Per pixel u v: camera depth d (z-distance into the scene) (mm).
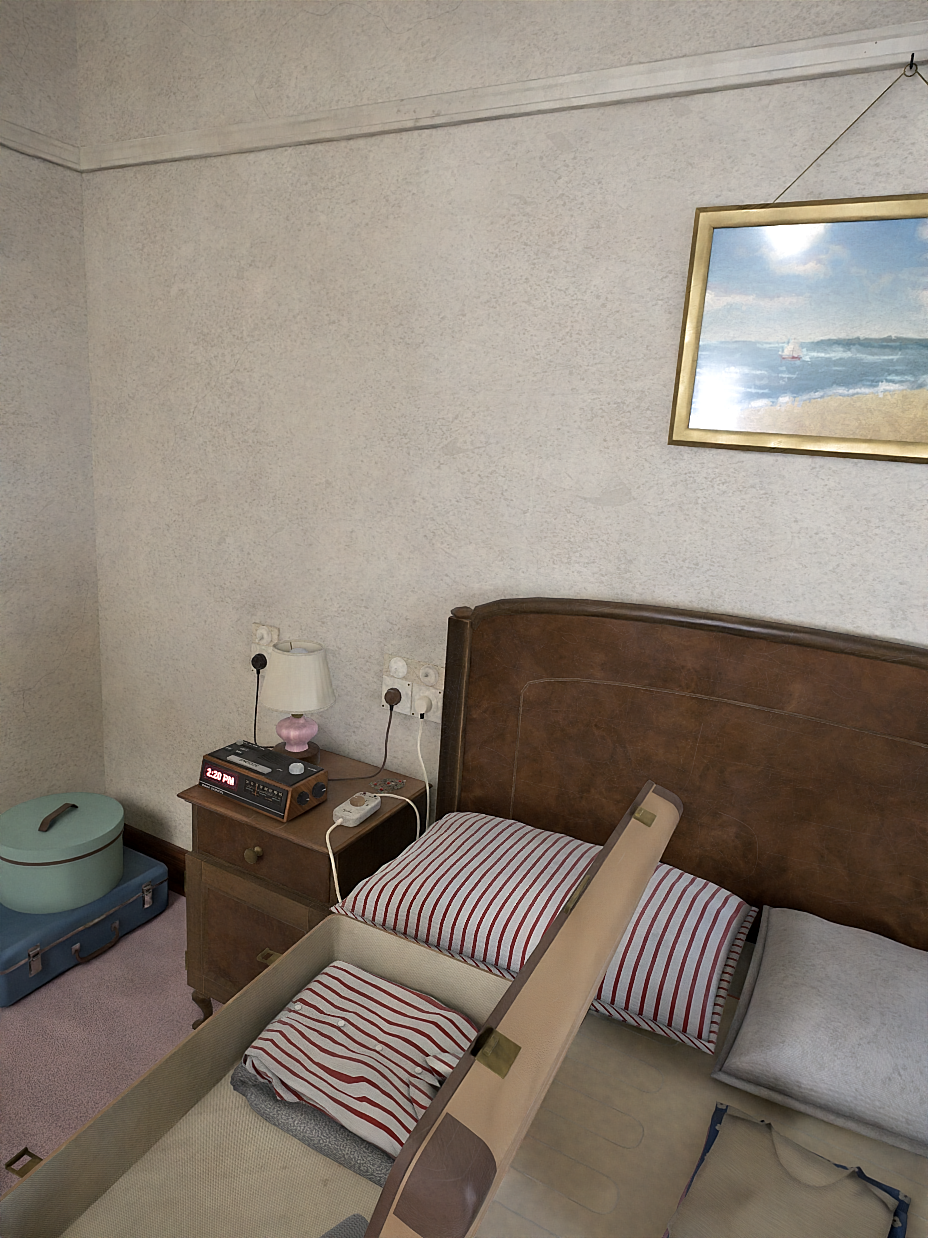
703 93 1403
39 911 2077
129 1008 1991
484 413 1712
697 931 1328
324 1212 912
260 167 1886
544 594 1716
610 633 1587
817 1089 1073
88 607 2423
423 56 1643
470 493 1762
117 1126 922
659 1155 1025
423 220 1705
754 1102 1118
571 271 1569
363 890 1428
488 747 1772
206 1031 1041
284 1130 1001
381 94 1703
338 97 1754
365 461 1883
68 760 2452
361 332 1828
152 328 2144
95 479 2360
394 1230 479
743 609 1520
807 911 1491
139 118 2041
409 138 1689
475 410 1721
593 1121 1069
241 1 1833
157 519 2260
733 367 1447
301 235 1862
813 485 1424
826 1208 900
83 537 2367
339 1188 941
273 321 1944
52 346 2184
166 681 2359
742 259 1407
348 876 1668
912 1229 950
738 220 1390
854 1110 1052
